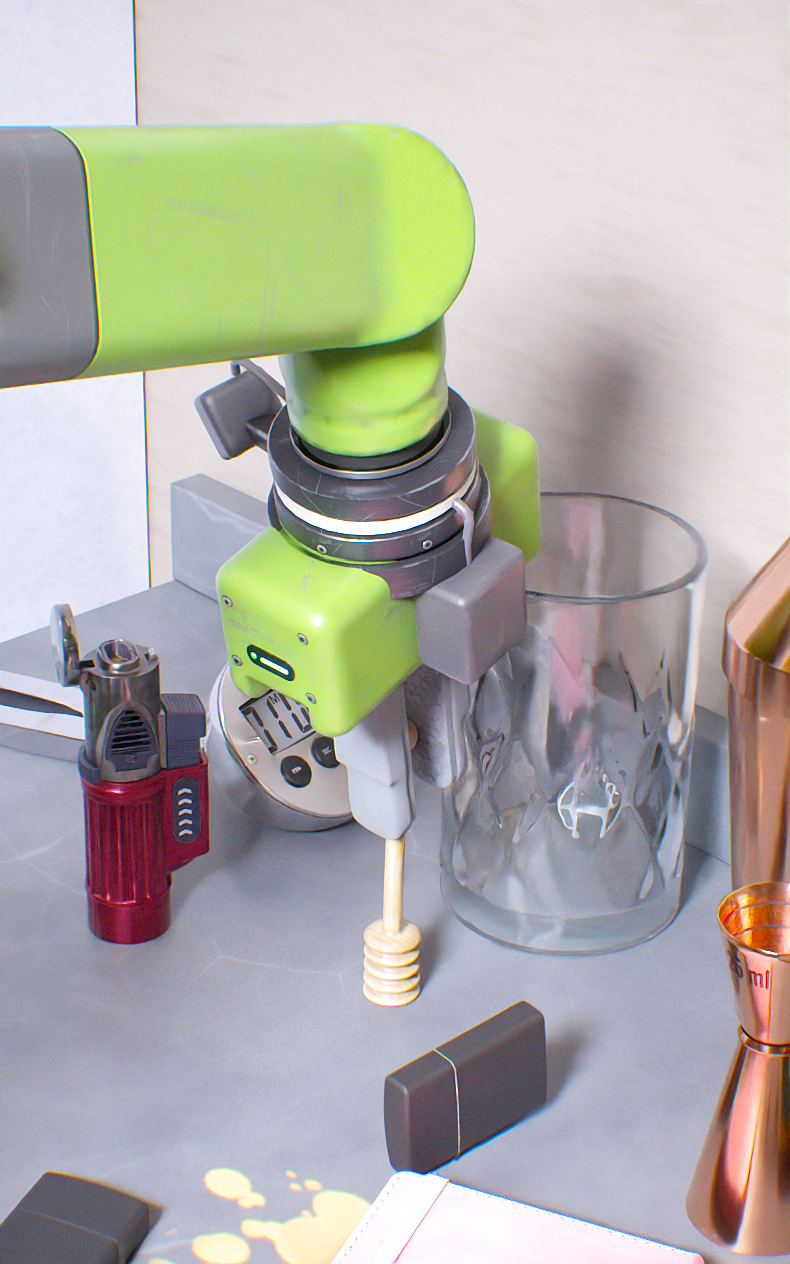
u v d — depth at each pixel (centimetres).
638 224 97.6
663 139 95.5
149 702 91.7
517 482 82.1
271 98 111.2
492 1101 84.2
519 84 100.1
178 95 115.8
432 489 76.8
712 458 98.4
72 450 122.1
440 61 102.9
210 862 100.7
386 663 79.8
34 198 60.7
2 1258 77.8
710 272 95.7
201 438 122.1
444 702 86.5
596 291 100.3
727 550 99.2
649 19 94.3
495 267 104.0
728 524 98.7
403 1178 81.5
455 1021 91.4
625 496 102.4
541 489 105.9
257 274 67.5
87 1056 89.2
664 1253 78.5
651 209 96.9
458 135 103.4
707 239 95.3
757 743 84.8
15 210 60.2
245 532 118.0
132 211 63.5
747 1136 79.5
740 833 87.5
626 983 93.7
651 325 98.7
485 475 80.7
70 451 122.1
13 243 60.2
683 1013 92.1
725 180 93.9
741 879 88.3
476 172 103.2
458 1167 84.1
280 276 68.3
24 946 95.2
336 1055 89.5
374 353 74.8
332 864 100.7
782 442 95.5
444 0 101.7
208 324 66.0
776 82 90.9
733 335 95.8
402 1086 81.6
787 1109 79.2
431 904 98.2
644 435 100.6
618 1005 92.5
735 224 94.1
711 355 96.9
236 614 78.8
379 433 75.7
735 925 79.0
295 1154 84.6
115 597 127.2
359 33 105.9
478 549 79.6
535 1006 92.3
